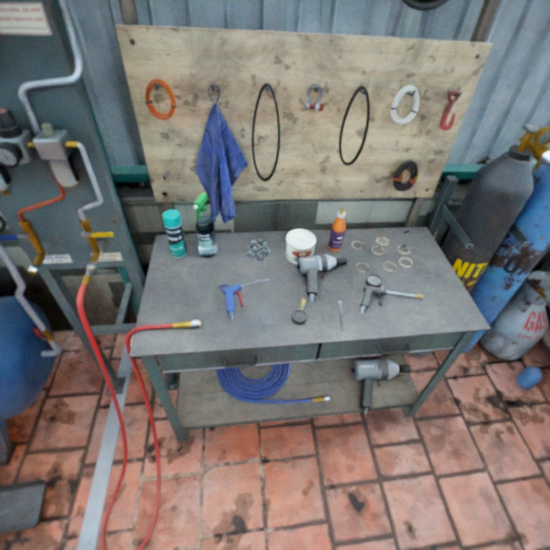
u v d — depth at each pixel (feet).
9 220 3.577
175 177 4.480
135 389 6.221
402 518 5.101
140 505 4.998
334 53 3.714
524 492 5.444
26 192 3.390
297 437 5.827
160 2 3.762
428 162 4.815
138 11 3.836
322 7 4.057
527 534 5.045
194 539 4.763
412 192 5.139
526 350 6.845
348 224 6.008
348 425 6.032
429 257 5.102
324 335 4.012
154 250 4.822
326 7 4.062
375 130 4.389
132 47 3.435
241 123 4.111
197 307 4.174
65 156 2.936
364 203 5.739
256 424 5.936
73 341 6.815
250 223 5.721
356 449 5.751
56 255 3.966
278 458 5.583
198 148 4.253
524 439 6.045
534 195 4.792
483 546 4.920
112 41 4.011
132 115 4.614
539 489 5.486
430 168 4.888
